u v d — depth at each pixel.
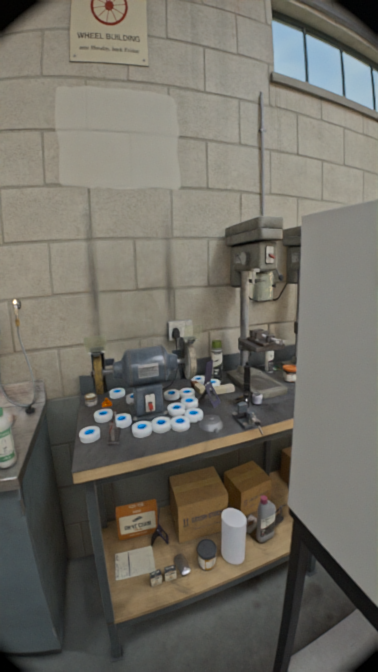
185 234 1.562
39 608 0.996
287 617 0.814
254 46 1.512
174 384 1.595
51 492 1.377
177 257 1.567
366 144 1.898
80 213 1.367
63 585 1.338
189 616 1.334
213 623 1.296
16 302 1.324
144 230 1.485
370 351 0.492
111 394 1.447
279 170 1.692
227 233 1.558
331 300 0.574
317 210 1.833
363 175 1.933
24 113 1.202
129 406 1.315
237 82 1.517
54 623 1.049
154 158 1.438
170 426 1.153
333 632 0.984
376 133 1.919
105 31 1.244
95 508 0.993
